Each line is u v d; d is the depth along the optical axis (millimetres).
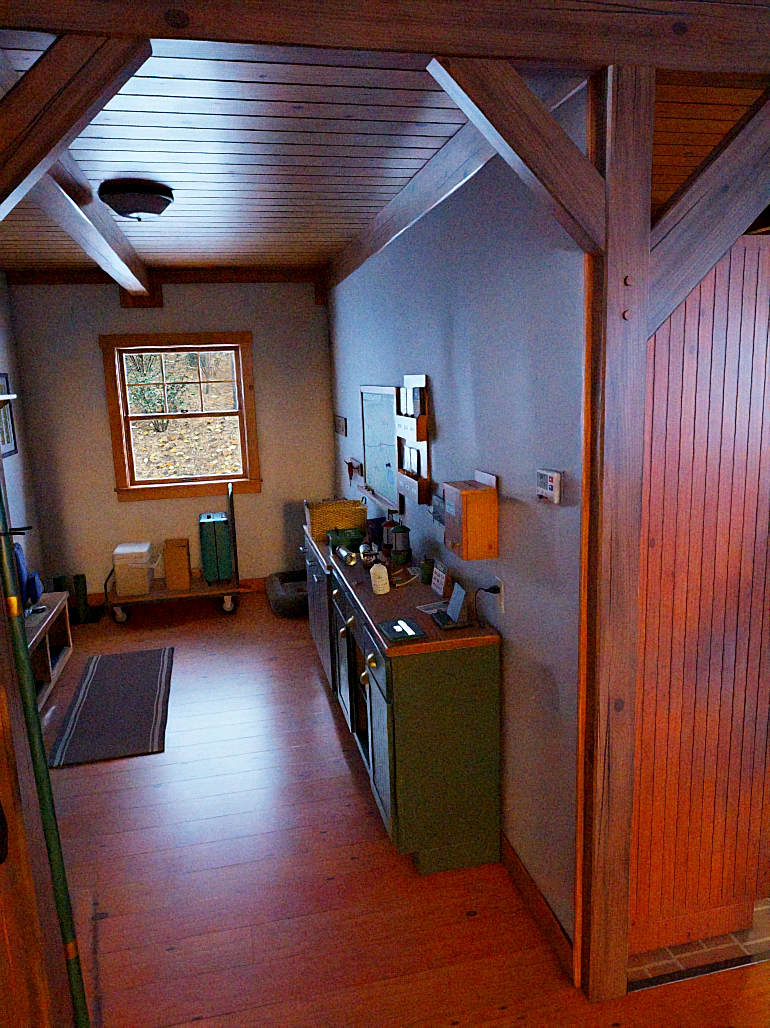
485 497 2488
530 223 2089
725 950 2259
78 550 5886
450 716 2555
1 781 1554
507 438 2380
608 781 1967
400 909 2481
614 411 1778
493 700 2582
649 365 1916
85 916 2501
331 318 5809
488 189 2381
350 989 2166
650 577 2029
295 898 2551
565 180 1659
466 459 2802
